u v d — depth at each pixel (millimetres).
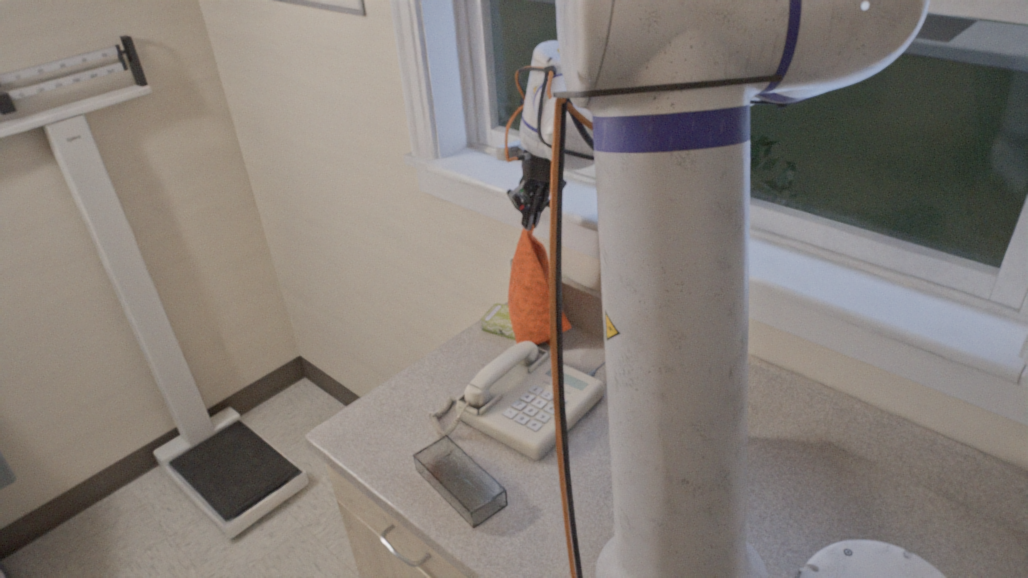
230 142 2317
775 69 501
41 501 2254
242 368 2657
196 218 2321
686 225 511
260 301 2615
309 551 2189
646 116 495
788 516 1102
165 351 2298
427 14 1481
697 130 492
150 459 2495
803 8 474
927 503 1106
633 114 499
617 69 485
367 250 2082
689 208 507
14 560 2209
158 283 2300
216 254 2419
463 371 1434
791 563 1033
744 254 541
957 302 1089
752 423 1271
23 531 2239
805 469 1177
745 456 598
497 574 1046
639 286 536
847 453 1200
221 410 2648
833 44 489
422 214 1806
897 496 1120
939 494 1117
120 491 2428
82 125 1911
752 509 1116
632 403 571
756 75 505
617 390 584
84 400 2249
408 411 1345
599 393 1322
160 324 2256
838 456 1196
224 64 2161
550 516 1127
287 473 2327
